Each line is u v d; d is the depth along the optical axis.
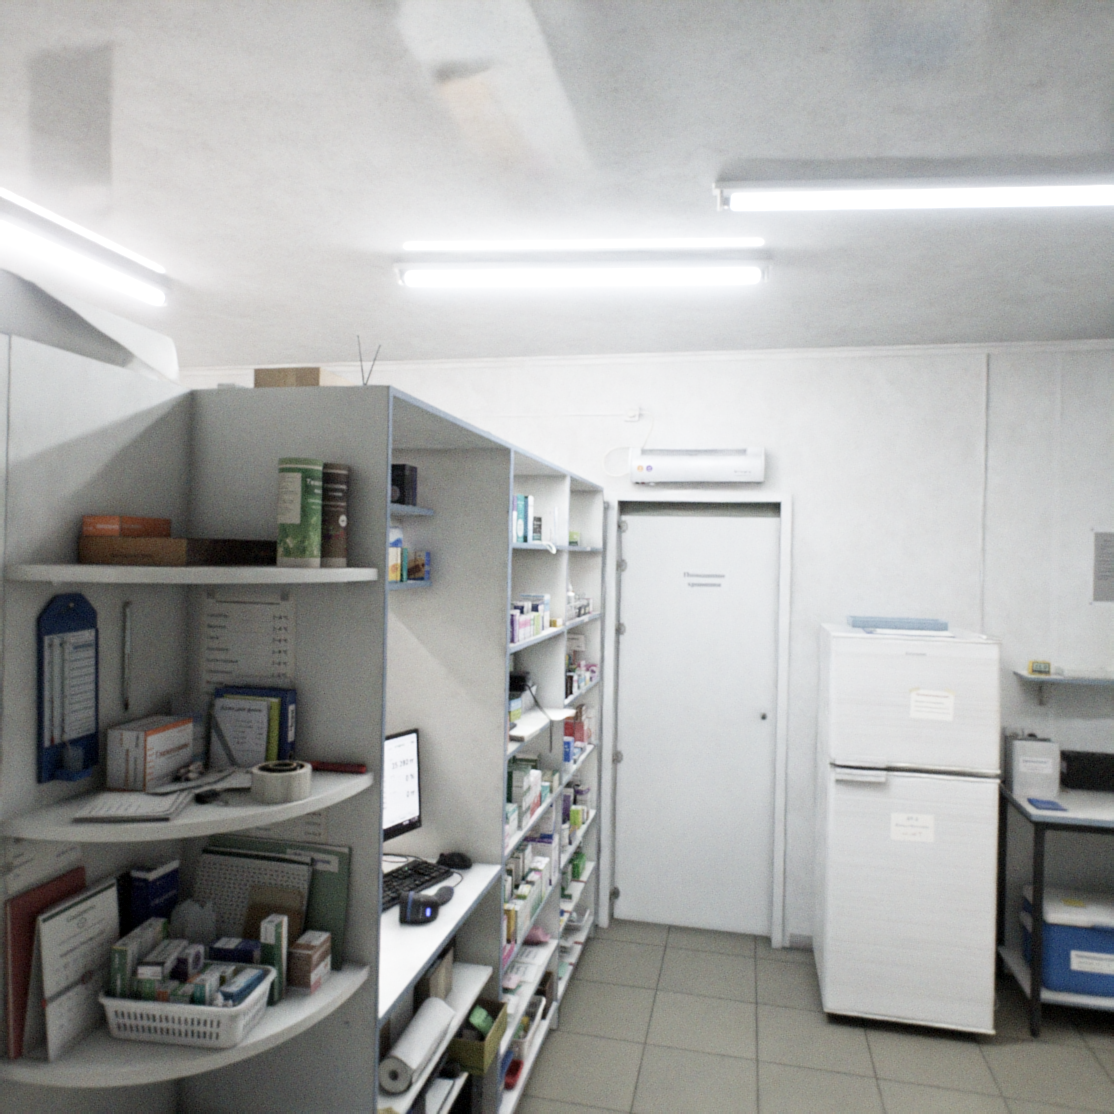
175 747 1.511
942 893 3.194
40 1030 1.323
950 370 3.797
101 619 1.474
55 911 1.316
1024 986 3.338
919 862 3.212
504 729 2.431
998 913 3.692
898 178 2.146
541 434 4.211
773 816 4.004
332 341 3.984
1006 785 3.554
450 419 1.936
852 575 3.885
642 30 1.567
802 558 3.934
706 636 4.092
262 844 1.653
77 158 2.140
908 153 2.019
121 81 1.779
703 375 4.037
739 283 3.008
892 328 3.551
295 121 1.930
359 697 1.618
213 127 1.966
